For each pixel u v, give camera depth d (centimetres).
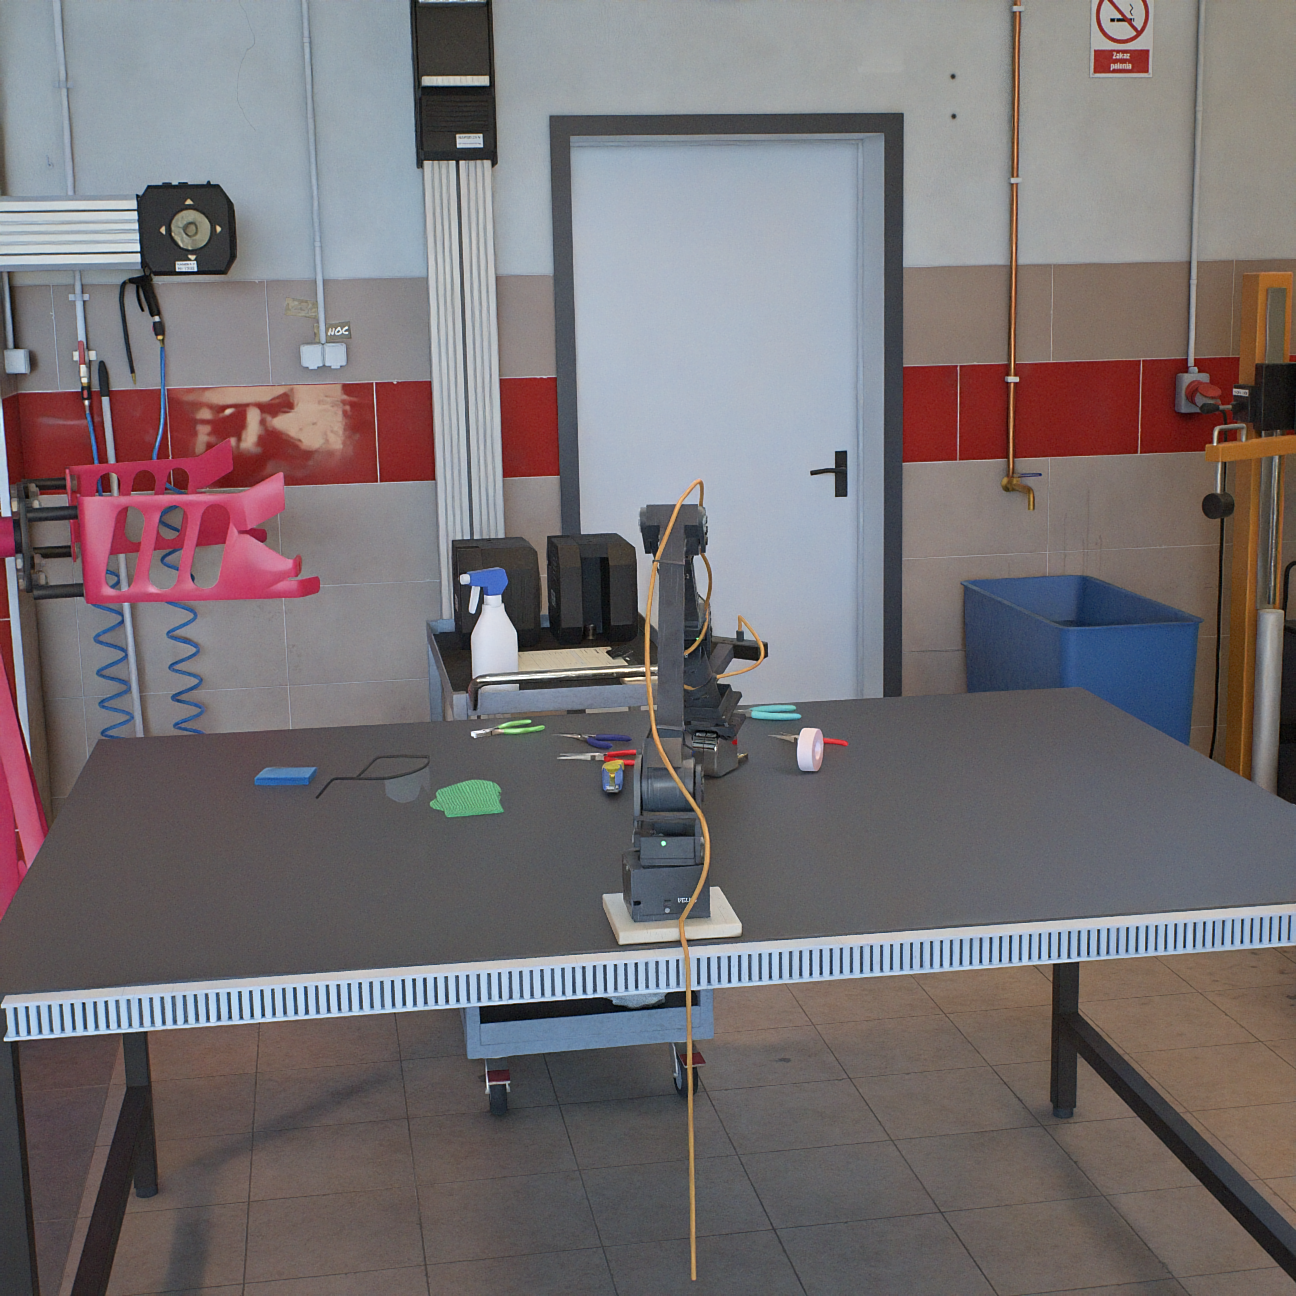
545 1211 355.8
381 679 598.9
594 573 453.4
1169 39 604.0
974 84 596.3
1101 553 630.9
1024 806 295.9
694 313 620.3
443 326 557.1
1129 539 631.6
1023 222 606.8
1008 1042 428.7
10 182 555.1
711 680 311.4
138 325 567.7
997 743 335.2
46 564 575.7
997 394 615.2
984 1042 429.0
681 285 617.9
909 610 623.5
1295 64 612.2
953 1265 333.5
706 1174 369.1
